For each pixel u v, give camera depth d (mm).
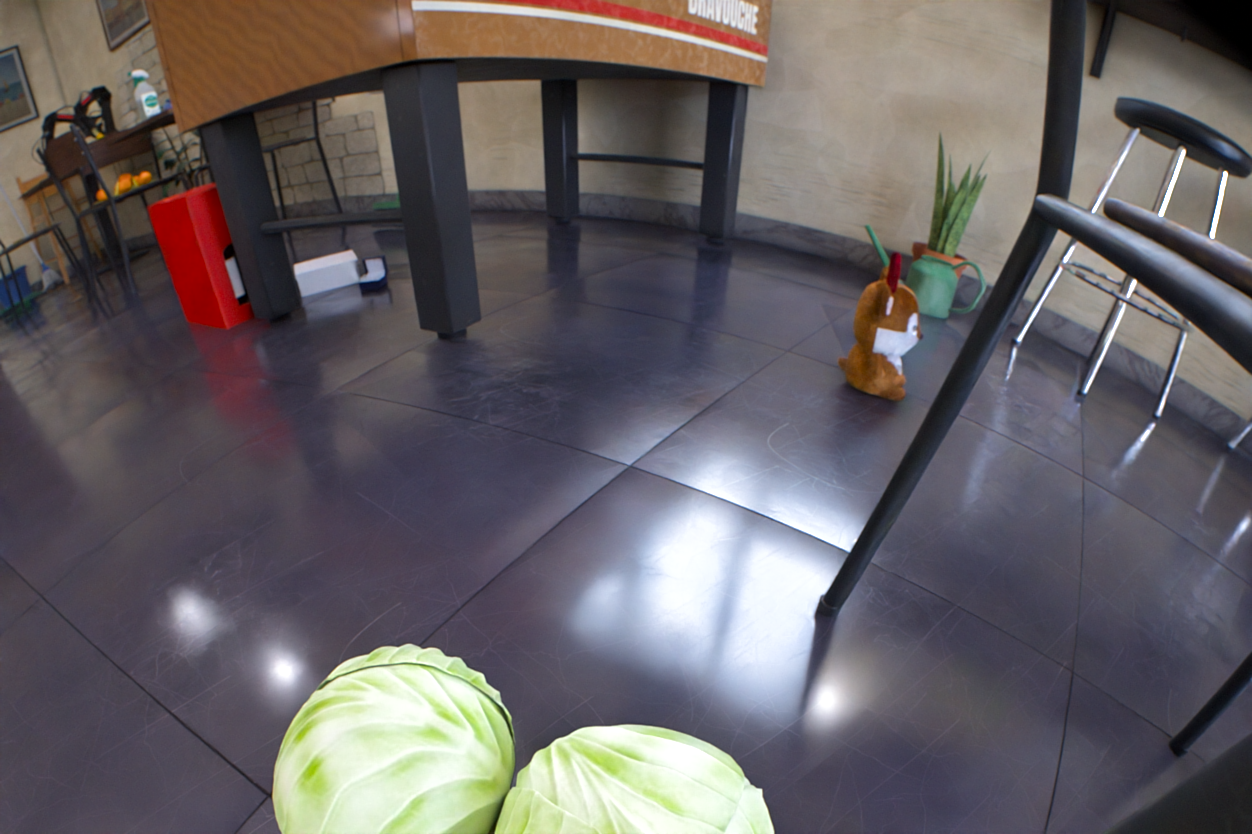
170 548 709
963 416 881
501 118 1506
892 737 532
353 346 1034
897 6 686
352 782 337
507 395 866
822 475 746
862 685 562
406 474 754
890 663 576
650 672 571
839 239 1401
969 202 1007
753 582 632
